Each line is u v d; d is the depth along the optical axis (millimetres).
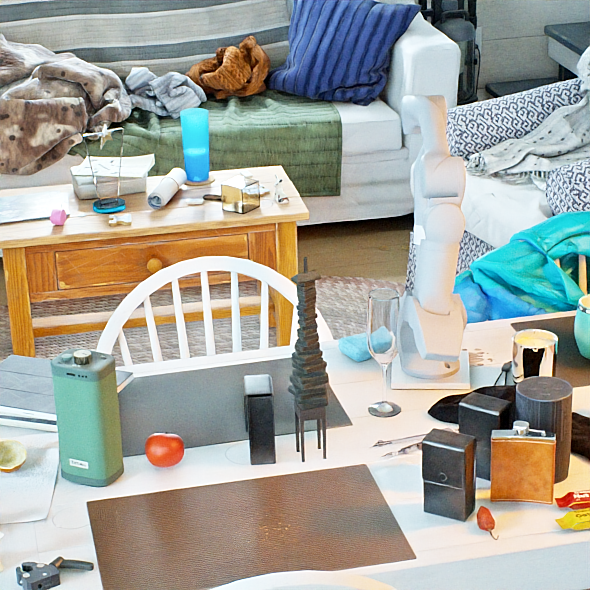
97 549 2389
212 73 5619
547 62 6695
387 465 2604
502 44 6619
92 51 5779
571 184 4405
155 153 5343
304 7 5688
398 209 5645
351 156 5562
